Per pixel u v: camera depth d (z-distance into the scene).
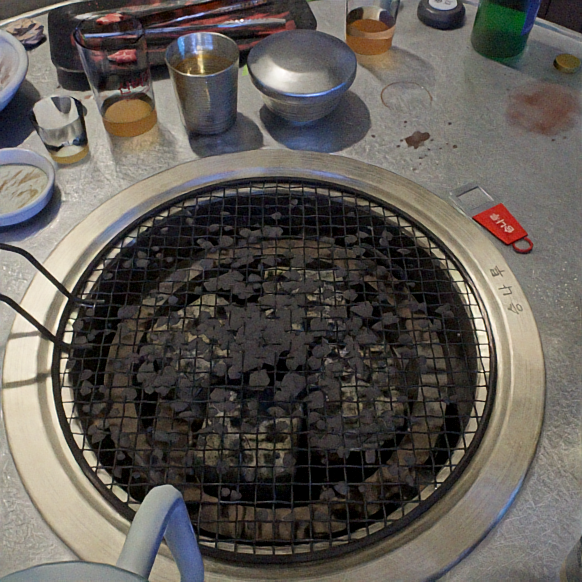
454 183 0.620
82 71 0.690
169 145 0.649
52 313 0.523
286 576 0.405
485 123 0.673
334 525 0.476
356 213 0.590
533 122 0.675
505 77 0.721
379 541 0.423
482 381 0.495
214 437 0.504
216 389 0.483
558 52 0.750
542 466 0.453
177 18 0.768
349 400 0.478
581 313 0.531
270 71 0.627
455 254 0.568
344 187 0.608
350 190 0.607
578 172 0.631
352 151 0.646
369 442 0.542
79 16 0.769
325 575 0.403
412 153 0.645
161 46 0.740
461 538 0.416
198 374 0.536
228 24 0.739
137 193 0.598
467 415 0.471
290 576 0.405
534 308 0.534
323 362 0.498
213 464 0.494
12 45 0.677
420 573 0.404
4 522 0.427
